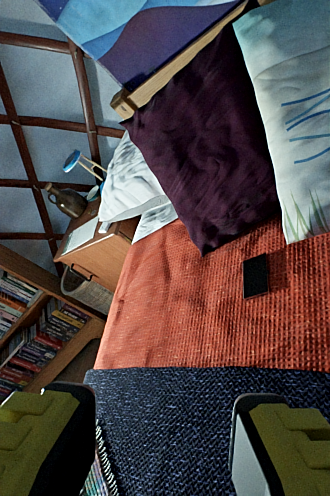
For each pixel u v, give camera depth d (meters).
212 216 0.828
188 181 0.812
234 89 0.709
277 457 0.072
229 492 0.560
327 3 0.563
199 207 0.833
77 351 2.139
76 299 1.880
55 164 1.757
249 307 0.731
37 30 1.358
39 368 2.125
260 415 0.084
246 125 0.711
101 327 2.113
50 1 1.183
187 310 0.855
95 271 1.608
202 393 0.684
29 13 1.319
